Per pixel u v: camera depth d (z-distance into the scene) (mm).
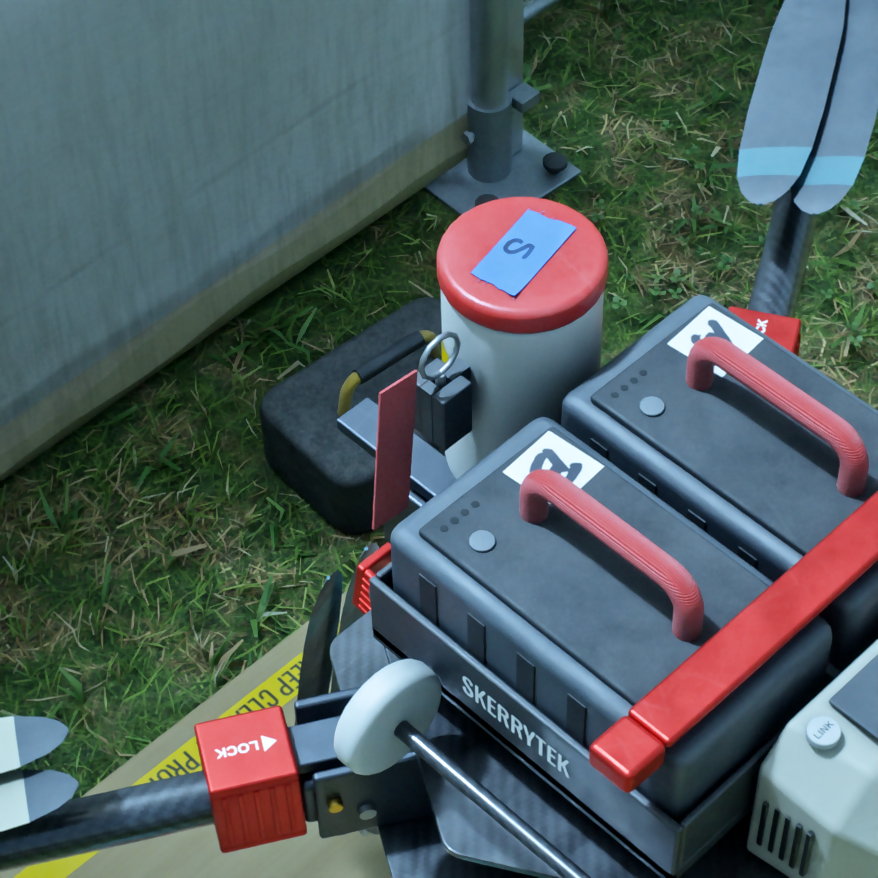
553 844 964
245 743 1001
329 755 1004
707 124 2665
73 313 2257
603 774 866
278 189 2390
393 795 1016
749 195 1192
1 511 2324
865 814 897
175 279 2346
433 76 2479
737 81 2736
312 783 1008
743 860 957
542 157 2646
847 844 903
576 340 1001
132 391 2427
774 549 937
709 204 2582
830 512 942
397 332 2352
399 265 2543
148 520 2313
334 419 2277
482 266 993
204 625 2226
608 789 913
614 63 2761
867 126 1217
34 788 962
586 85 2732
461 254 999
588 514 906
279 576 2264
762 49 2775
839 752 897
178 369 2447
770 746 914
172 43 2144
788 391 945
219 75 2219
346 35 2330
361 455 2246
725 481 954
